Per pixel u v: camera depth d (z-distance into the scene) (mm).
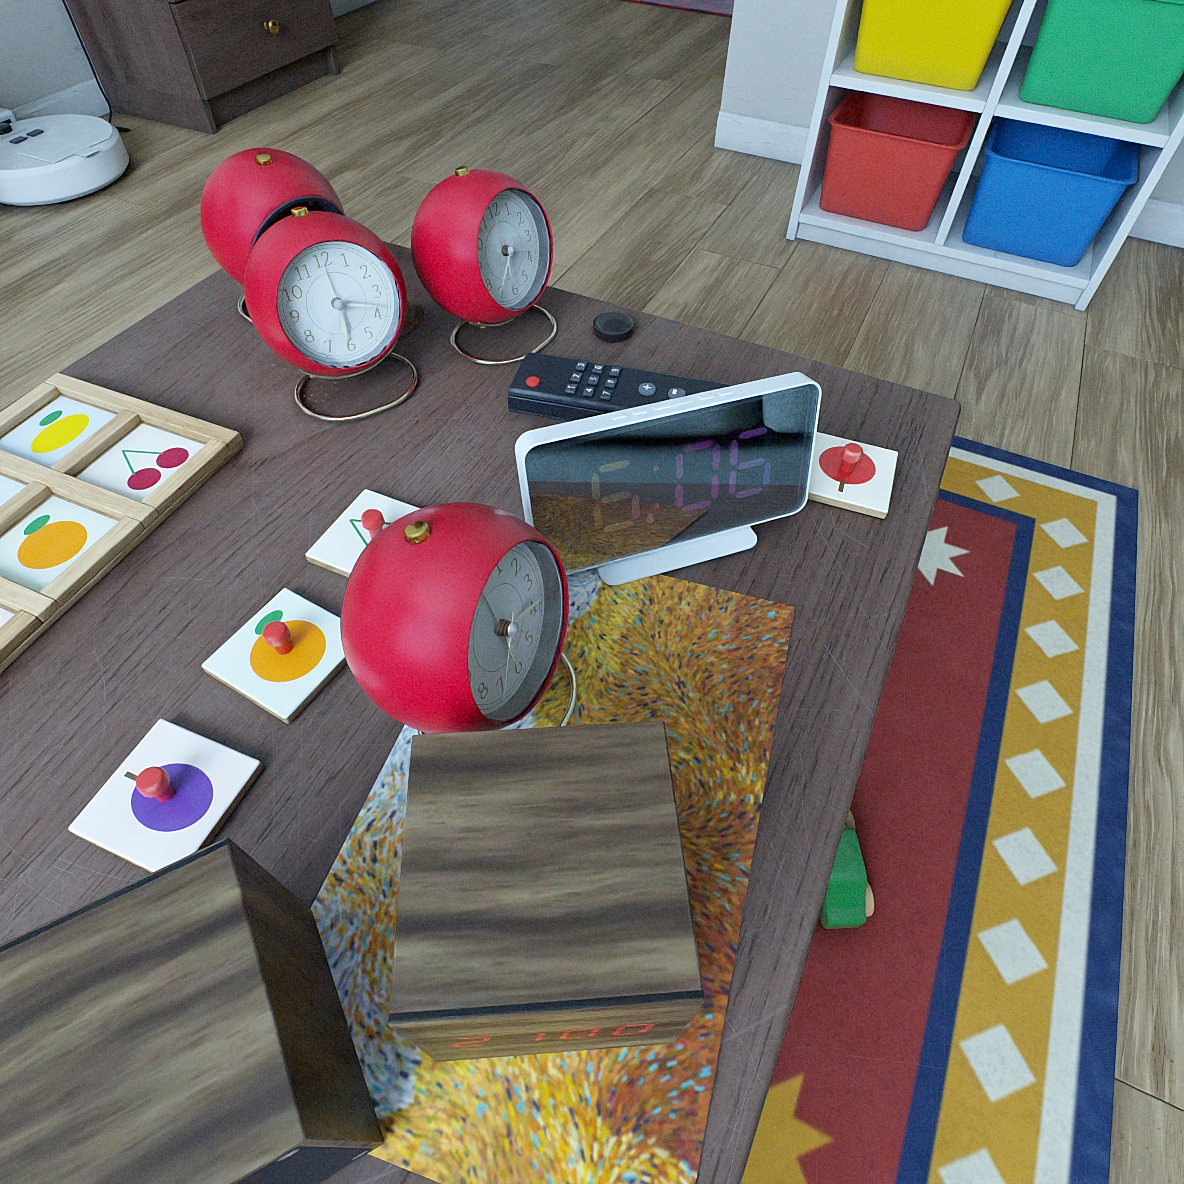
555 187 1709
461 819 239
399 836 325
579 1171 253
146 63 1814
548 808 242
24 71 1776
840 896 683
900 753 825
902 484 470
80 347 1298
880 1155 600
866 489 456
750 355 554
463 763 252
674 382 501
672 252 1528
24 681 372
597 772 250
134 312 1368
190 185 1701
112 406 493
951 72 1267
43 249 1513
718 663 383
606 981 210
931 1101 623
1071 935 707
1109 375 1285
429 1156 255
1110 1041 651
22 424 488
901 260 1512
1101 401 1238
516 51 2311
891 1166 595
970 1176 591
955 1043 650
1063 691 877
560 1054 275
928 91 1279
